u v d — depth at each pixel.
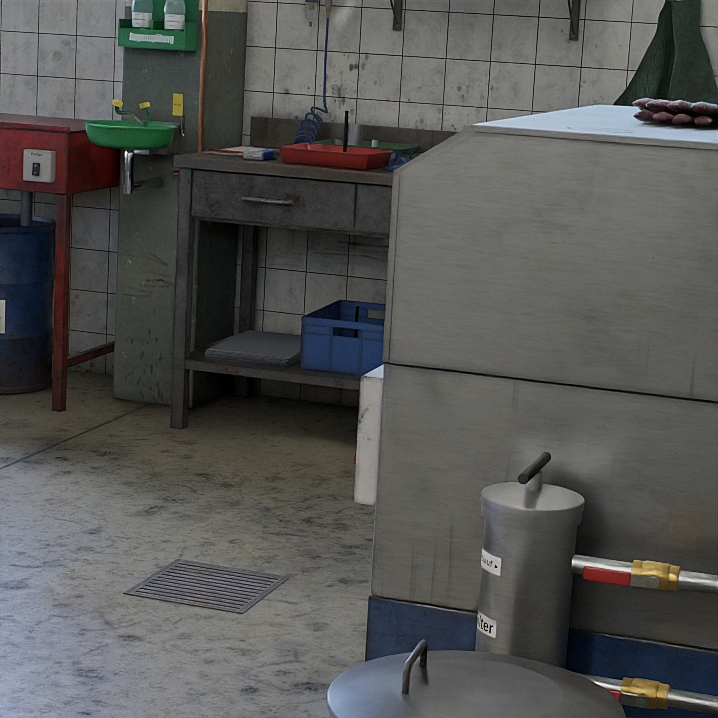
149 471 5.279
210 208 5.653
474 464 2.789
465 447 2.789
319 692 3.647
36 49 6.459
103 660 3.757
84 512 4.824
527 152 2.681
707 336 2.639
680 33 5.645
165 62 5.928
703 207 2.610
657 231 2.637
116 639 3.884
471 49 5.944
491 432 2.771
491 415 2.767
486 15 5.909
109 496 4.991
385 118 6.078
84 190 5.938
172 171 5.984
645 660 2.750
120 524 4.732
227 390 6.393
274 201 5.532
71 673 3.675
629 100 5.709
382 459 2.837
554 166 2.671
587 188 2.661
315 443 5.729
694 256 2.626
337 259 6.217
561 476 2.746
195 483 5.175
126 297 6.116
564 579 2.622
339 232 5.546
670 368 2.664
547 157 2.673
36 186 5.855
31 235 6.116
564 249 2.687
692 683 2.732
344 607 4.174
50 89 6.467
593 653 2.776
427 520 2.829
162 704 3.540
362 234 5.523
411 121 6.051
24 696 3.541
